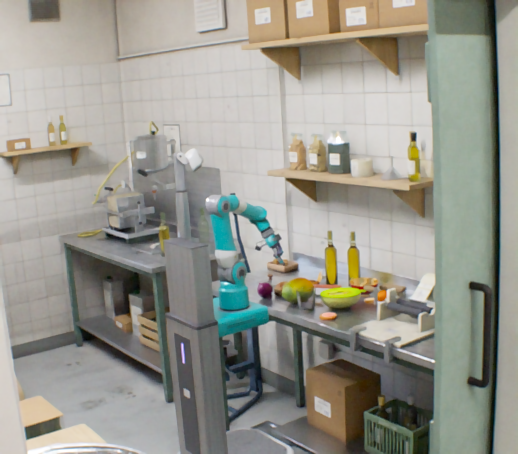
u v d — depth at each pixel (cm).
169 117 512.9
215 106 465.1
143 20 521.1
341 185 384.4
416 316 292.4
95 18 544.1
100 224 569.3
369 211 371.0
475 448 167.5
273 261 408.7
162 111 519.4
